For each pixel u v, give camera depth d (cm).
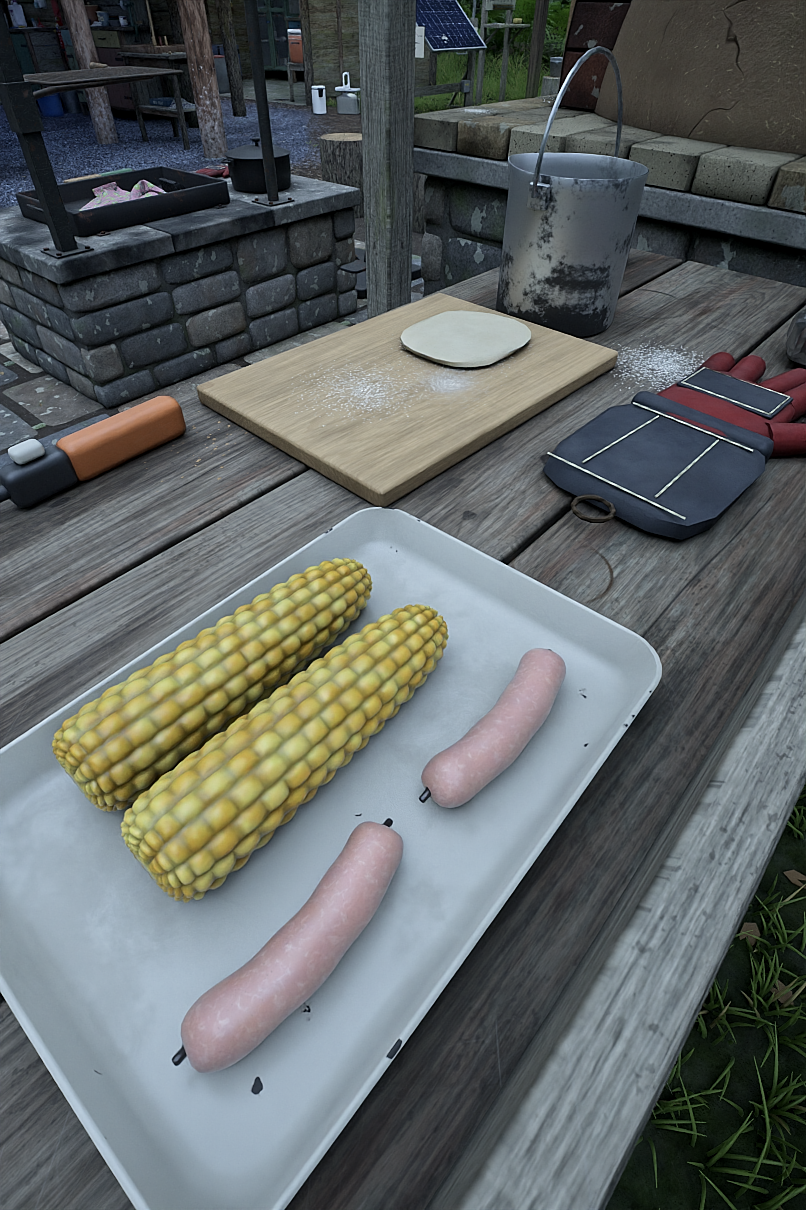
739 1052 86.3
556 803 27.5
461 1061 21.7
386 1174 19.5
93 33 673.1
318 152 573.3
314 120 723.6
